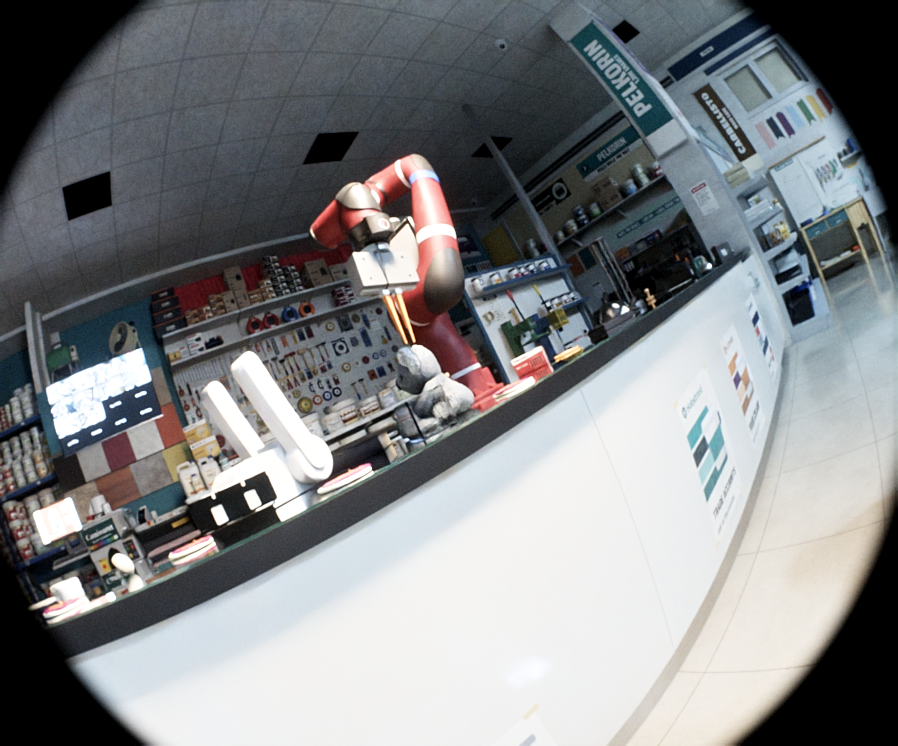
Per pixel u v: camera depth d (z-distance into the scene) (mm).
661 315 1278
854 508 929
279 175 4749
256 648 462
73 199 2758
